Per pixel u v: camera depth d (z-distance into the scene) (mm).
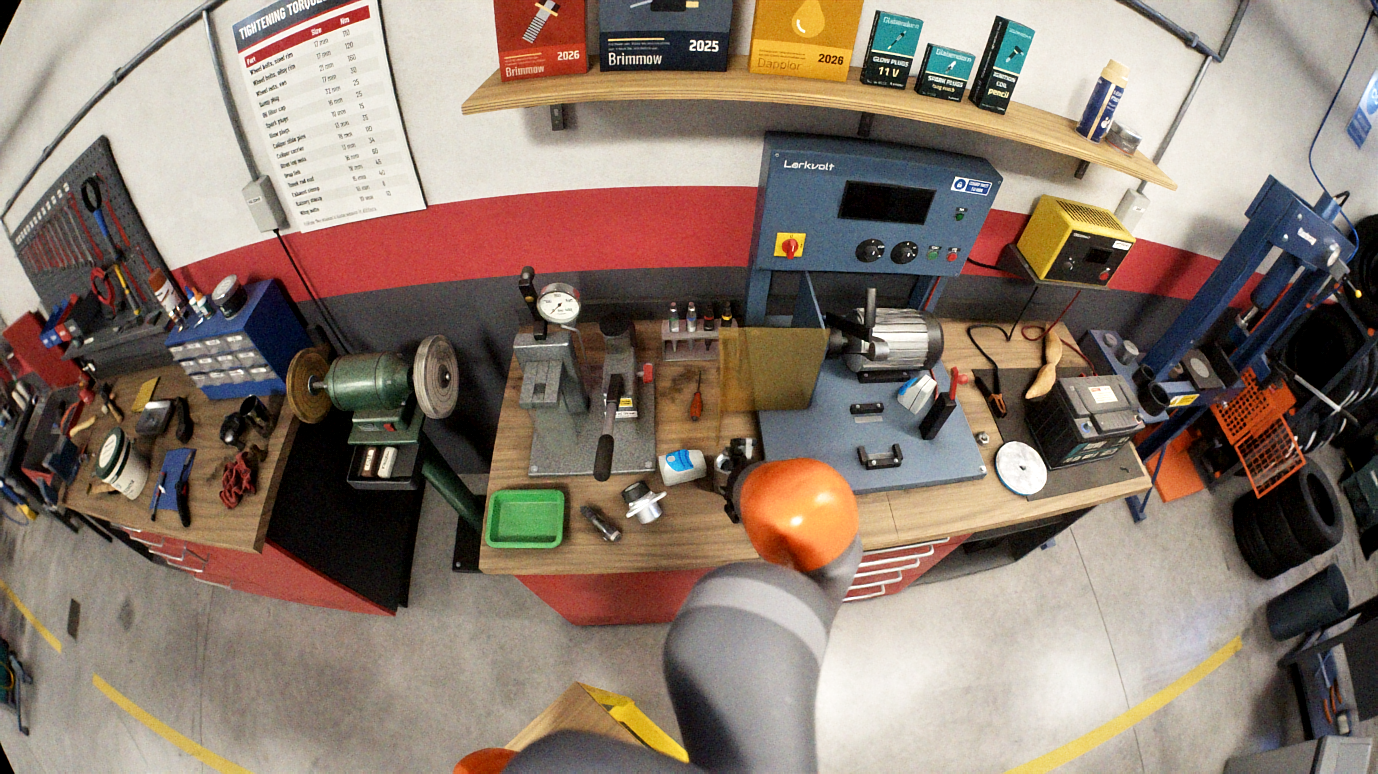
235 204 673
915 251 1138
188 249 670
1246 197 1208
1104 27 778
